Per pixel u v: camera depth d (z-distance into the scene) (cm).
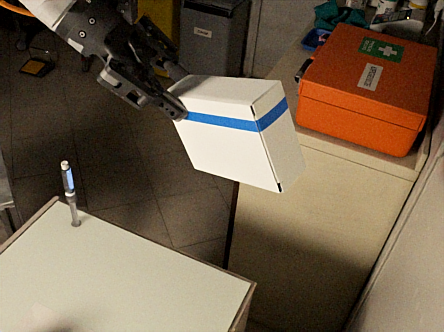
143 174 216.7
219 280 83.2
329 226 120.5
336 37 119.5
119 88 47.5
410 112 94.5
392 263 94.9
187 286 81.6
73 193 84.1
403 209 107.3
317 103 102.4
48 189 203.3
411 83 103.9
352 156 104.9
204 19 249.9
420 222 80.5
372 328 89.9
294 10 261.3
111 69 45.9
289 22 266.8
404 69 109.0
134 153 227.9
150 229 191.1
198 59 267.0
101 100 261.2
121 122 246.7
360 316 114.0
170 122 250.7
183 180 216.0
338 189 112.1
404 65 110.6
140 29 53.8
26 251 84.0
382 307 87.5
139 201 202.9
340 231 120.0
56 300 76.9
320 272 132.6
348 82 101.4
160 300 78.9
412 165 101.7
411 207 92.9
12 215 111.9
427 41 154.0
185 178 217.2
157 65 55.8
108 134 237.7
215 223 197.1
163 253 86.7
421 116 94.0
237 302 80.0
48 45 306.3
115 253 85.7
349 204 113.4
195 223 196.0
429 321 52.7
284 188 49.1
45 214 91.4
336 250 124.6
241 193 127.0
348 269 127.0
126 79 46.7
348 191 111.2
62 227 89.2
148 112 256.2
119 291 79.5
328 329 147.1
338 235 121.1
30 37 313.1
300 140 108.4
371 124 99.9
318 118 104.8
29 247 84.7
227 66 264.7
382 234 114.6
